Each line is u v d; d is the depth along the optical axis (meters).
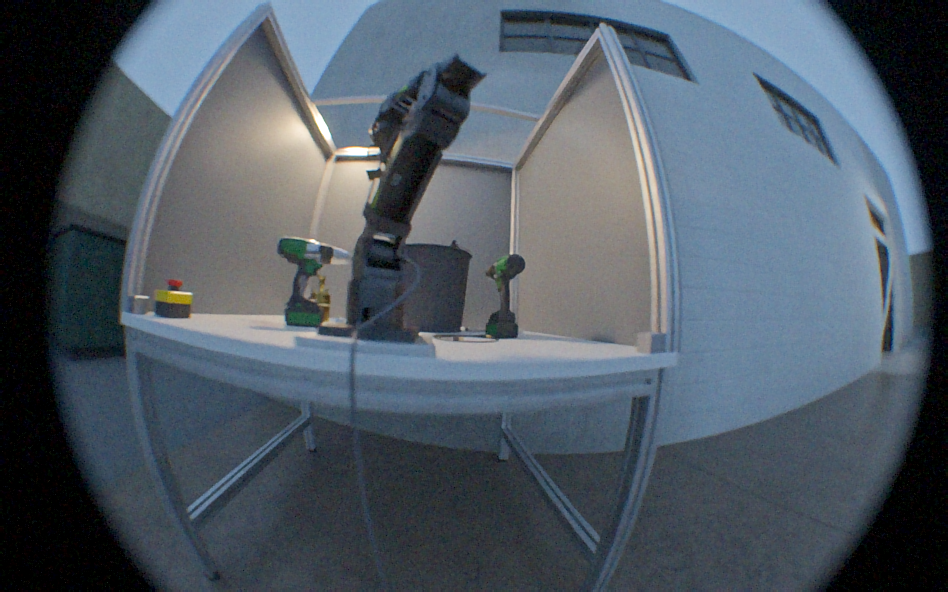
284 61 0.507
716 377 1.253
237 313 0.621
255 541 0.353
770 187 1.289
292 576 0.301
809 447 0.571
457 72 0.304
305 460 0.945
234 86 0.356
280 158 0.746
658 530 0.577
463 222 1.366
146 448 0.152
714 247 1.331
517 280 1.363
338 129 1.721
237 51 0.288
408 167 0.372
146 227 0.207
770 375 1.177
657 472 0.979
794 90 1.260
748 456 0.821
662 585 0.325
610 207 0.621
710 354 1.276
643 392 0.380
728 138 1.370
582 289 0.754
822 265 1.141
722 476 0.758
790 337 1.170
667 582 0.329
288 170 0.831
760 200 1.299
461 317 0.877
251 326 0.395
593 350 0.453
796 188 1.239
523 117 1.020
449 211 1.355
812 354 1.101
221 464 0.616
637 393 0.377
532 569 0.510
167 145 0.204
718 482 0.727
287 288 0.978
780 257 1.241
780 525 0.282
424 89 0.300
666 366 0.384
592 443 1.315
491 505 0.870
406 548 0.571
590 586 0.349
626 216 0.558
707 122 1.403
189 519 0.174
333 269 1.202
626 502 0.365
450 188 1.365
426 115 0.291
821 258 1.148
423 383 0.310
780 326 1.198
